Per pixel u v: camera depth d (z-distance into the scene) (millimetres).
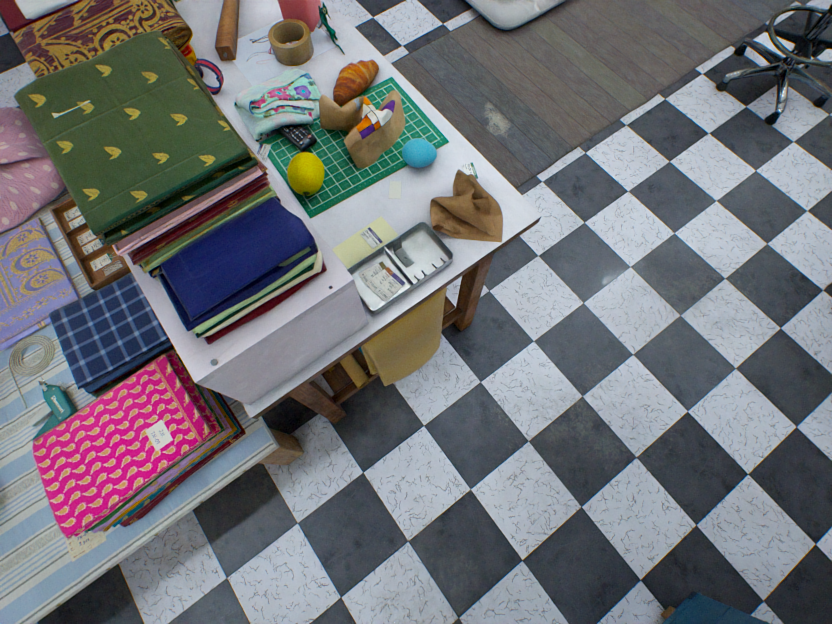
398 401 1489
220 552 1332
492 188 933
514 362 1534
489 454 1425
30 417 1034
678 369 1520
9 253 1172
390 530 1349
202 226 606
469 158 961
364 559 1321
